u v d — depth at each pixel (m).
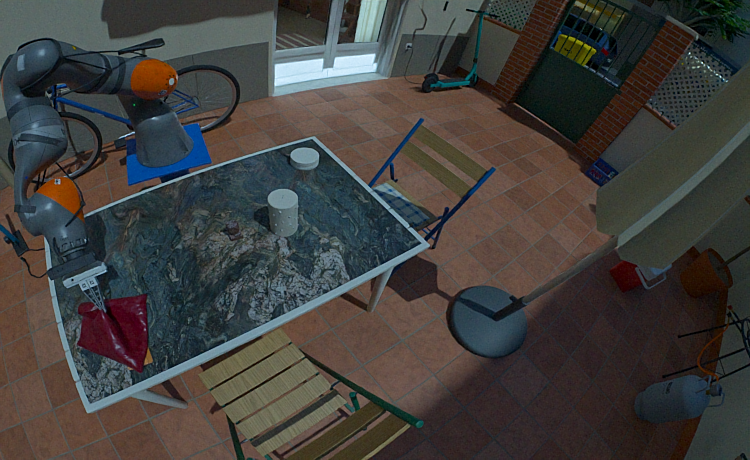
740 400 0.993
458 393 1.369
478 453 1.183
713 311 2.000
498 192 2.344
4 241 1.344
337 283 0.860
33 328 1.118
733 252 1.975
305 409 0.862
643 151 2.493
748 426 0.770
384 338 1.500
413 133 1.385
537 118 3.454
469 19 3.094
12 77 0.376
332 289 0.846
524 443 1.224
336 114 2.646
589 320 1.740
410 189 2.183
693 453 0.993
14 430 0.763
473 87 3.643
